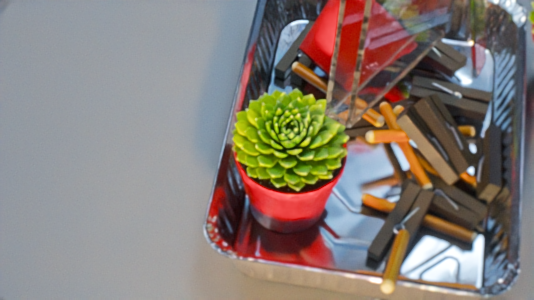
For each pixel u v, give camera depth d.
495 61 1.155
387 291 0.906
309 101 1.008
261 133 0.979
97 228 1.026
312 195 0.968
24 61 1.156
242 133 0.990
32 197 1.048
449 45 1.140
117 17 1.197
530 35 1.184
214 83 1.139
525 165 1.074
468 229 1.012
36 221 1.030
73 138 1.092
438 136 1.045
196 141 1.091
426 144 1.032
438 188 1.038
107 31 1.183
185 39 1.177
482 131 1.101
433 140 1.044
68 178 1.062
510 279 0.932
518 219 0.970
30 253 1.008
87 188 1.055
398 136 1.052
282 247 1.014
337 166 0.969
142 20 1.194
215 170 1.069
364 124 1.100
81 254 1.008
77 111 1.114
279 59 1.160
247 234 1.023
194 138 1.093
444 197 1.028
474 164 1.043
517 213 0.975
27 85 1.135
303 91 1.132
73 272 0.996
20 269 0.998
